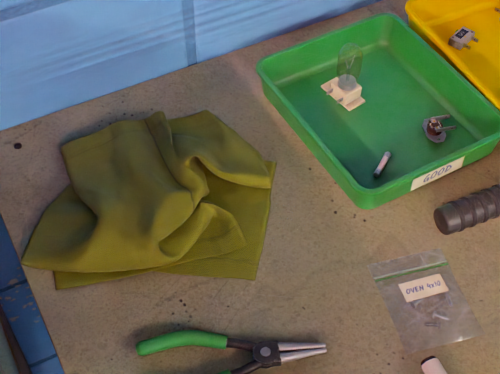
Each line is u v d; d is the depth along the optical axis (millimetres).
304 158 788
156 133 790
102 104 837
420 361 647
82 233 700
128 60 830
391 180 765
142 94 846
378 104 831
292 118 789
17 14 731
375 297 686
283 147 797
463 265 707
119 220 693
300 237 727
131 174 739
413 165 777
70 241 701
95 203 704
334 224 736
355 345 657
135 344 658
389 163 779
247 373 633
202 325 669
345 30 852
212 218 733
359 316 674
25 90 795
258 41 900
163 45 838
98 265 687
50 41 768
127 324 670
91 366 645
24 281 1009
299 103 833
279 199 755
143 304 682
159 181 726
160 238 688
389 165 778
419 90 844
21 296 1024
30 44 759
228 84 856
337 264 708
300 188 763
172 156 742
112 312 677
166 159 753
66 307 680
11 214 744
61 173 776
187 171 725
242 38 885
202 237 721
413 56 856
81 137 790
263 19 879
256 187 755
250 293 689
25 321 1066
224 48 883
